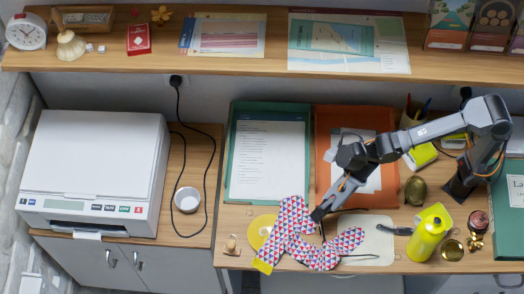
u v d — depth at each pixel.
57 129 1.725
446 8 1.277
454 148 1.715
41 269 1.891
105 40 1.403
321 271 1.522
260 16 1.435
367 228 1.579
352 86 1.741
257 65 1.350
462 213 1.598
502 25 1.301
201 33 1.400
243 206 1.623
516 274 1.611
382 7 1.443
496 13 1.276
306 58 1.359
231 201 1.611
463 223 1.581
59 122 1.740
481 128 1.264
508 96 1.731
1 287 1.579
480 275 1.618
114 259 1.854
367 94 1.771
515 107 1.779
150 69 1.354
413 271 1.508
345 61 1.354
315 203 1.621
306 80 1.729
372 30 1.403
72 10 1.441
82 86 1.812
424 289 1.924
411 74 1.332
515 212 1.554
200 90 1.801
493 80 1.322
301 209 1.595
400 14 1.438
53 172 1.642
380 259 1.528
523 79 1.324
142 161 1.661
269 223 1.589
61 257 1.897
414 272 1.508
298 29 1.405
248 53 1.366
